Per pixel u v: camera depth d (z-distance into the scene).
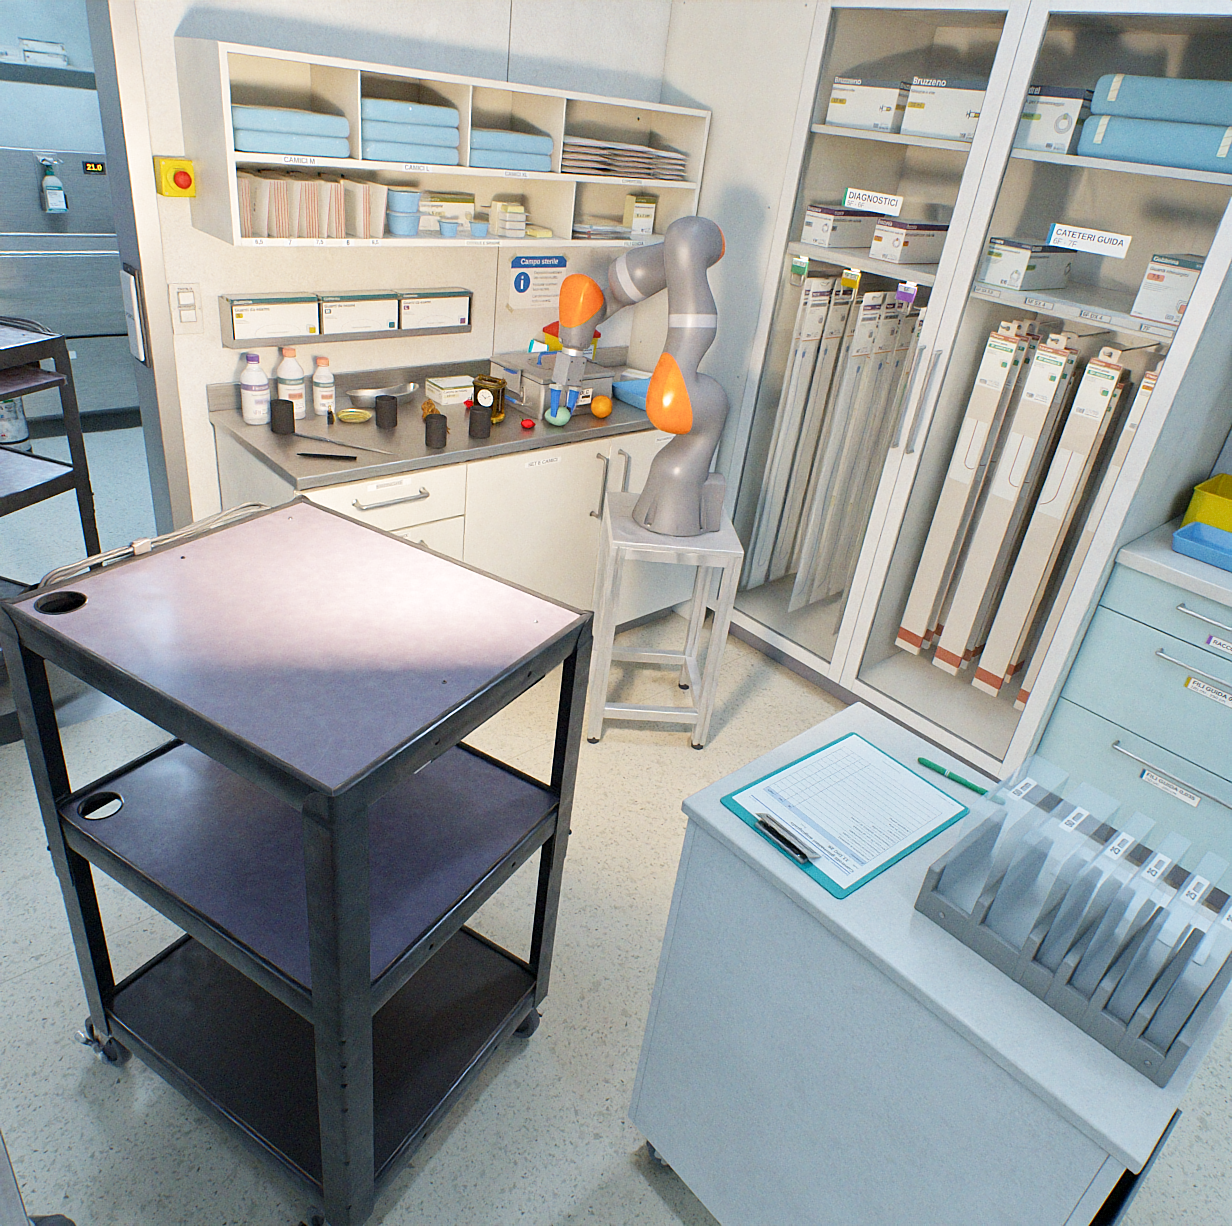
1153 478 2.359
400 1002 1.769
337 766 1.069
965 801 1.393
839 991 1.190
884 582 2.928
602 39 2.879
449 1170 1.691
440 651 1.313
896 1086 1.155
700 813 1.300
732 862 1.286
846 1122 1.241
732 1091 1.419
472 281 2.934
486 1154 1.724
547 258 3.092
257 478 2.395
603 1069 1.904
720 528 2.706
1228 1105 2.000
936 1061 1.096
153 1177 1.622
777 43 2.744
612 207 3.173
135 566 1.424
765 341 3.039
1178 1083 1.000
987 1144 1.068
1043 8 2.193
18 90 4.109
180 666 1.206
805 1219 1.360
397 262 2.732
